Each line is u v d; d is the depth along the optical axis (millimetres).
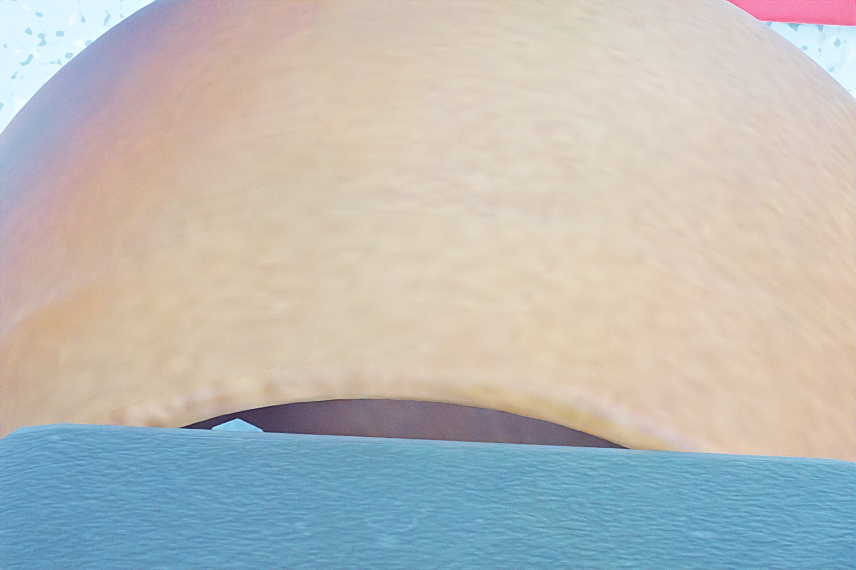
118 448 75
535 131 154
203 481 72
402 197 147
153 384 139
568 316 140
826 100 177
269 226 146
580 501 72
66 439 75
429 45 162
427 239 143
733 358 143
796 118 169
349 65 160
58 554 66
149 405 138
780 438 140
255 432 78
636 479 74
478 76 158
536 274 142
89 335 145
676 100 162
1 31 424
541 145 152
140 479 72
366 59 161
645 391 138
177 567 65
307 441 76
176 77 166
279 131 155
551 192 149
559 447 78
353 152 151
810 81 178
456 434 211
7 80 425
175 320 142
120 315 145
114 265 149
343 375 136
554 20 167
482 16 166
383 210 146
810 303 151
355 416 211
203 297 143
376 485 72
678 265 146
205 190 152
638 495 73
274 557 66
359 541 68
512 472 74
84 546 66
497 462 75
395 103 155
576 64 162
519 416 210
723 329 144
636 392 137
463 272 141
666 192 152
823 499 73
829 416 145
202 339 140
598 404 136
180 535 67
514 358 137
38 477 72
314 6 169
